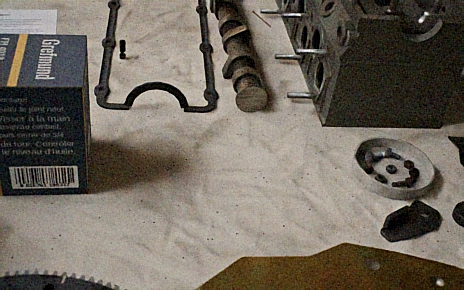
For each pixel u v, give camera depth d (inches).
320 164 25.06
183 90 28.20
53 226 20.83
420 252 21.76
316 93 28.08
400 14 24.63
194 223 21.67
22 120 19.69
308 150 25.70
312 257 20.27
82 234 20.69
